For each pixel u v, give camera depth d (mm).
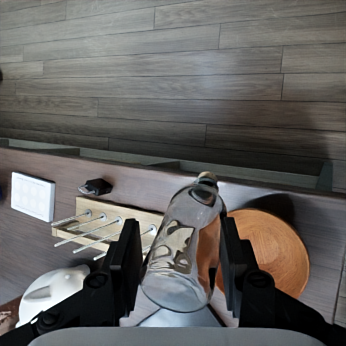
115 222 472
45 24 1793
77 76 1714
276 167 1254
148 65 1491
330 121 1145
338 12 1096
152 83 1490
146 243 461
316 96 1159
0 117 2084
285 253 365
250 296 115
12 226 634
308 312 111
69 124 1781
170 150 1481
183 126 1434
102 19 1593
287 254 362
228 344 89
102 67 1625
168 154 1488
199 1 1337
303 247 315
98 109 1667
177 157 1466
